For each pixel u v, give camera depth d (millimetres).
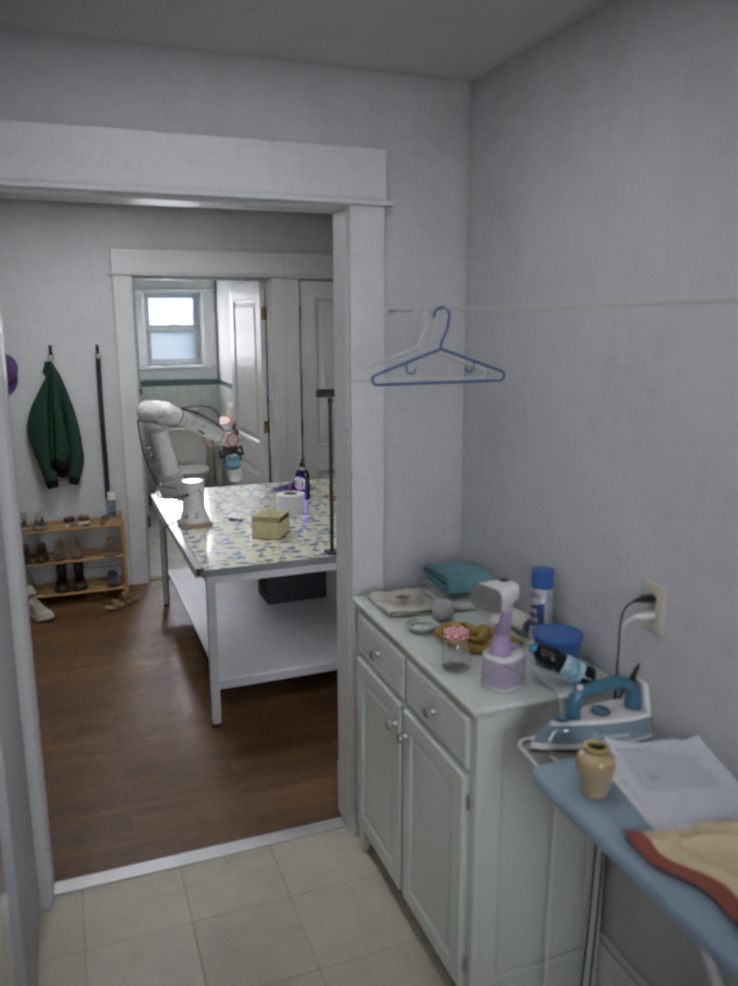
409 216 2469
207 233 5229
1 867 1628
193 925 2389
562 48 2014
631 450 1882
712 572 1671
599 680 1737
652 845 1363
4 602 2103
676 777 1587
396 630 2292
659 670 1848
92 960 2259
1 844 1808
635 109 1783
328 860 2675
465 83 2451
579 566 2112
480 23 1973
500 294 2384
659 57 1702
